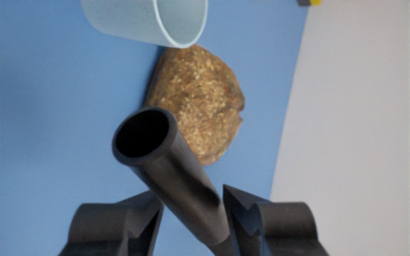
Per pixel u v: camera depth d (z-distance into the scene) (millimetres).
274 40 743
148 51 386
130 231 124
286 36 810
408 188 736
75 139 316
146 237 160
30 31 268
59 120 299
